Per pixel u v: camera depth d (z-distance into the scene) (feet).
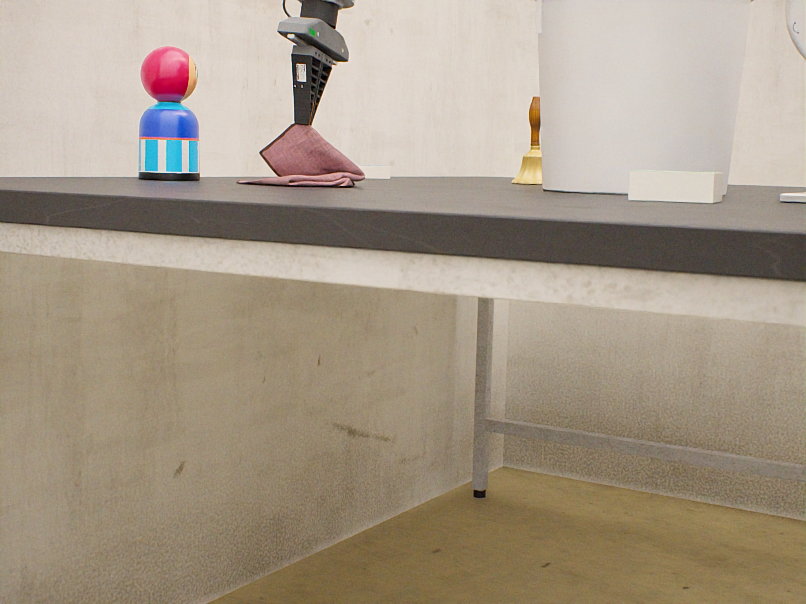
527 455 10.967
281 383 8.027
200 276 7.222
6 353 6.005
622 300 2.784
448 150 9.709
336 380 8.596
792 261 2.534
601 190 5.104
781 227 2.657
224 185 5.015
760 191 6.530
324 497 8.596
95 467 6.607
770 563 8.576
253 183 5.224
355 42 8.425
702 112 5.030
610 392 10.459
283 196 3.856
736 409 9.861
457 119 9.793
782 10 9.357
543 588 7.960
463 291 3.010
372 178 7.517
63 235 3.772
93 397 6.548
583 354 10.564
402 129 9.070
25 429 6.154
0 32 5.800
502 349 10.897
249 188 4.665
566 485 10.511
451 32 9.582
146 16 6.639
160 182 5.247
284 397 8.070
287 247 3.298
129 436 6.817
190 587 7.399
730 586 8.087
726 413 9.910
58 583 6.446
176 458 7.181
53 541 6.388
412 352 9.497
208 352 7.349
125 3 6.494
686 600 7.806
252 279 7.659
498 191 5.149
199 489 7.390
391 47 8.835
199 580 7.468
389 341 9.179
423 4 9.172
